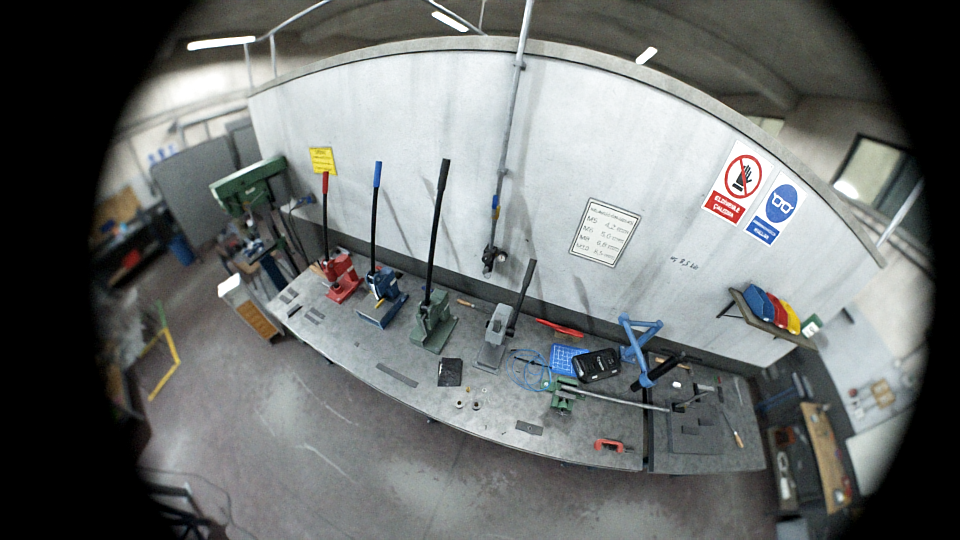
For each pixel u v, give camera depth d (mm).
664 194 667
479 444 1379
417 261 1283
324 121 800
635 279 932
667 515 980
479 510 1029
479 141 743
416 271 1349
